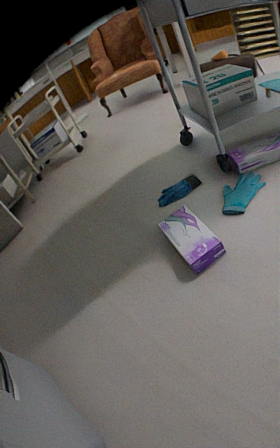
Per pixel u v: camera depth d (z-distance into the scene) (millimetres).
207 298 833
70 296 938
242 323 778
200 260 845
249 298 811
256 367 713
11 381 470
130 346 796
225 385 701
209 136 1280
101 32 1332
